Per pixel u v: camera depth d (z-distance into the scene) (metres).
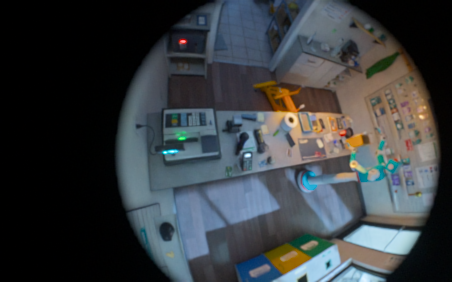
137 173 0.751
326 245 1.843
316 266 1.606
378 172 1.414
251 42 2.783
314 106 3.201
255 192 2.194
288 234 2.291
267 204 2.240
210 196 1.900
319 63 2.424
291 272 1.455
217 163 1.177
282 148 1.496
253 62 2.694
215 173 1.154
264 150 1.394
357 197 3.246
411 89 2.089
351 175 1.758
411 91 2.097
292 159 1.525
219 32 2.473
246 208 2.083
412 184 2.204
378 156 1.658
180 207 1.705
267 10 3.271
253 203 2.145
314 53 2.172
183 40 1.455
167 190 1.390
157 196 1.058
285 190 2.434
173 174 1.012
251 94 2.523
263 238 2.098
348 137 2.051
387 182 2.695
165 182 0.975
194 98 2.058
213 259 1.737
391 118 2.365
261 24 3.041
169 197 1.423
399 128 2.306
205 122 1.039
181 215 1.690
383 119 2.631
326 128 1.870
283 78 2.672
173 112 0.977
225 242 1.854
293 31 2.027
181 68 1.938
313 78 2.851
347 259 1.863
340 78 3.165
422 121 2.019
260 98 2.591
